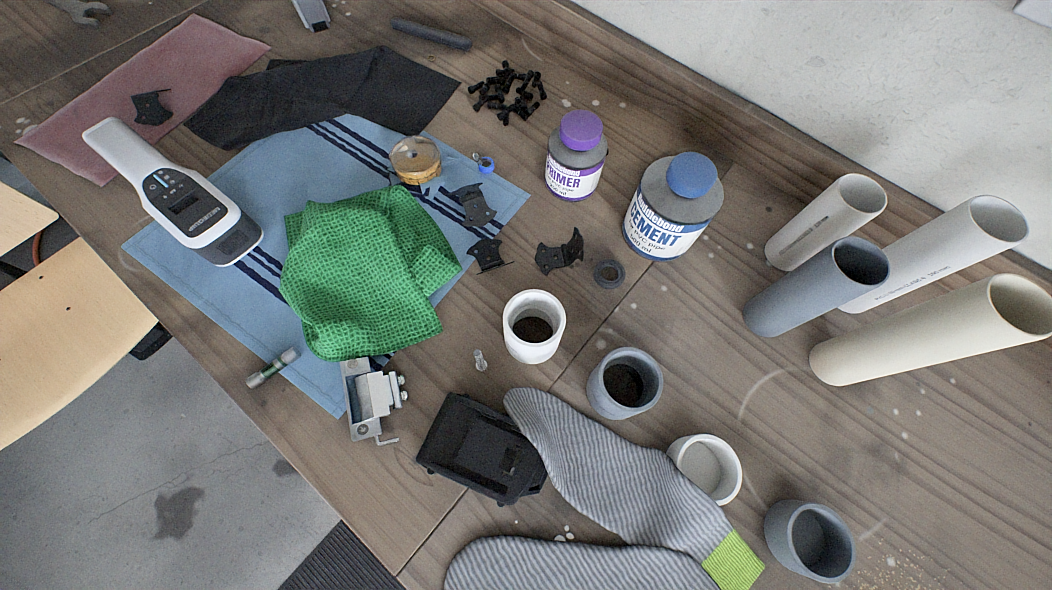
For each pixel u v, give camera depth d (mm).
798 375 434
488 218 485
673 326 449
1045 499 397
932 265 362
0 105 526
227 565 1092
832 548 357
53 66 556
